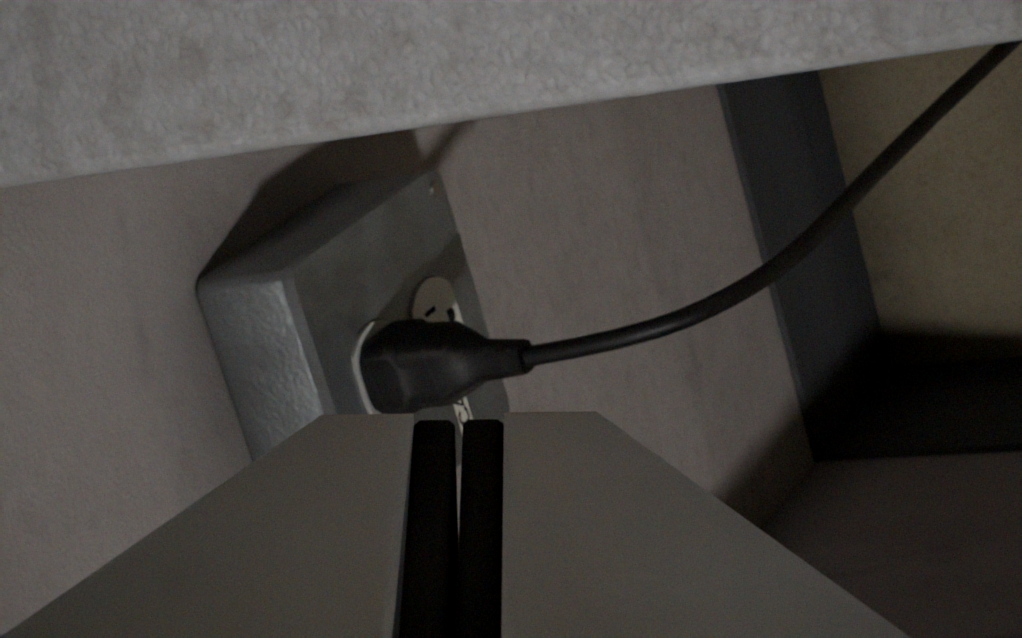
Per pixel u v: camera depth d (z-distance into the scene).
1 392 0.732
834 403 1.235
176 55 0.347
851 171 1.254
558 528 0.105
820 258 1.234
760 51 0.303
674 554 0.103
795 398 1.203
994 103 1.201
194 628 0.097
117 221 0.783
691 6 0.305
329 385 0.800
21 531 0.734
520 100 0.323
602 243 1.051
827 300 1.237
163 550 0.104
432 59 0.327
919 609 1.034
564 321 1.018
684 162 1.122
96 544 0.762
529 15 0.317
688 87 0.313
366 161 0.904
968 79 0.970
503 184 0.985
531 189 1.004
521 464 0.111
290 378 0.807
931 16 0.290
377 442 0.114
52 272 0.755
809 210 1.227
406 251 0.845
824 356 1.229
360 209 0.840
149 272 0.794
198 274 0.815
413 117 0.333
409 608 0.103
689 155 1.127
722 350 1.140
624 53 0.312
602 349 0.786
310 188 0.873
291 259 0.802
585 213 1.040
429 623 0.102
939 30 0.291
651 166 1.094
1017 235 1.224
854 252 1.264
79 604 0.099
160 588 0.100
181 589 0.100
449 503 0.110
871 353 1.277
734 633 0.096
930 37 0.292
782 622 0.097
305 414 0.810
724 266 1.148
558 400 1.009
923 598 1.043
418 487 0.111
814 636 0.096
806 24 0.299
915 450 1.188
